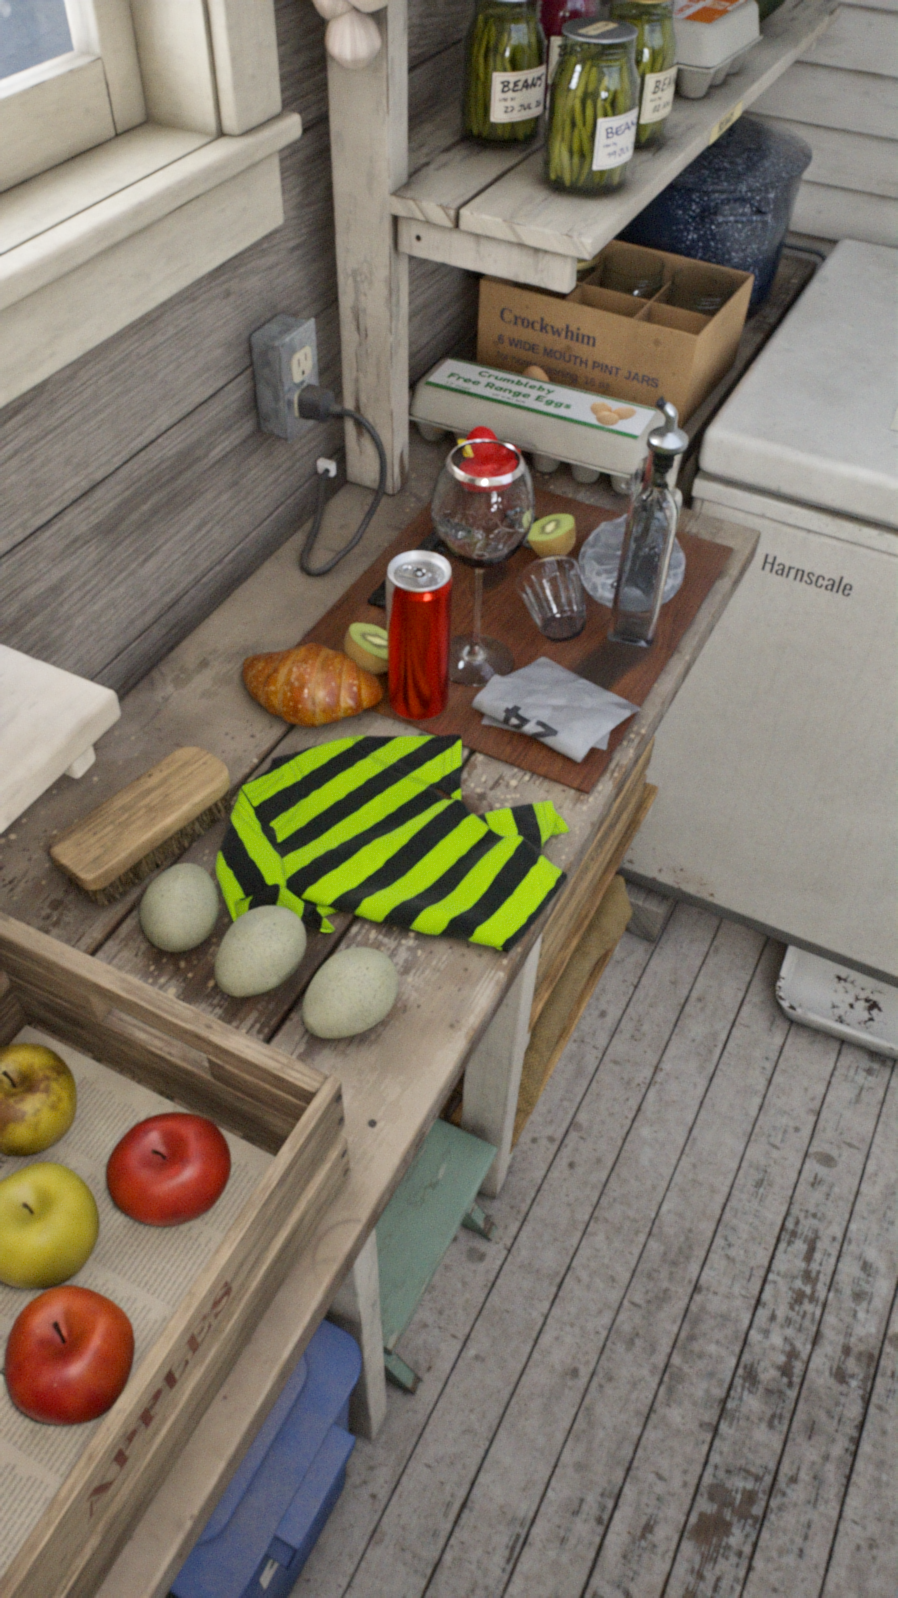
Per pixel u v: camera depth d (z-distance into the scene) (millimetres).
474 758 1048
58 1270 693
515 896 924
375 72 1005
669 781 1741
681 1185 1696
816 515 1333
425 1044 852
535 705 1062
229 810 1001
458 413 1348
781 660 1495
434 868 954
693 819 1772
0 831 572
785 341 1466
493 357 1493
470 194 1078
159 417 1040
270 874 937
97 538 1024
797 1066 1831
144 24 935
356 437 1289
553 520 1236
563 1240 1639
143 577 1106
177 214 942
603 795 1021
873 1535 1406
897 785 1543
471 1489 1432
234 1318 664
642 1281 1603
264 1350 708
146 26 935
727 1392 1517
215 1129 738
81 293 878
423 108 1255
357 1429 1453
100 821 928
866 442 1309
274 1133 760
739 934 2000
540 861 947
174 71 950
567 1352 1539
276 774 1028
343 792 1014
